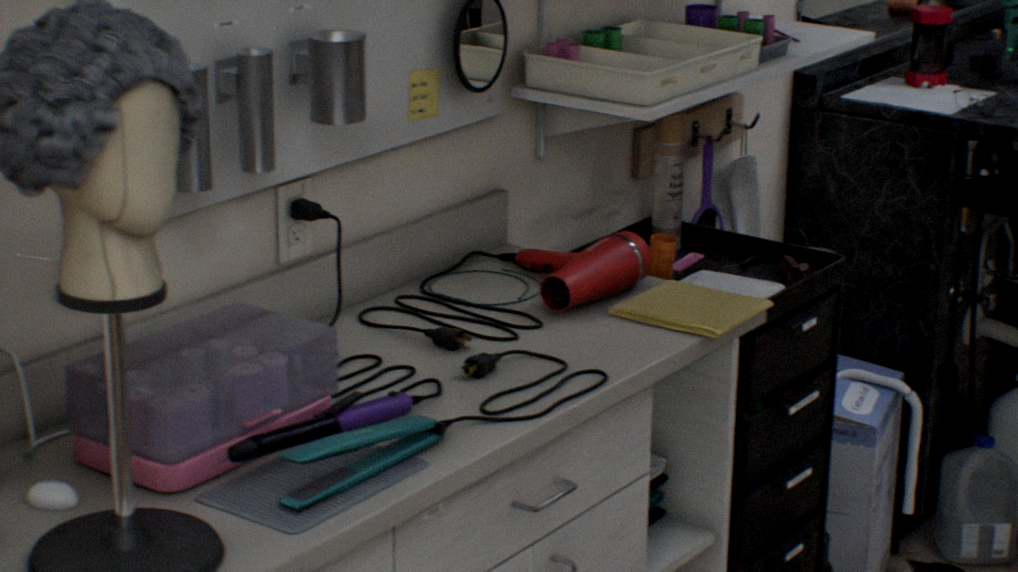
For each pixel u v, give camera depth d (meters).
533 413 2.509
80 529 2.130
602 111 3.034
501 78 3.122
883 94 3.963
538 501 2.557
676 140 3.343
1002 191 3.803
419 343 2.748
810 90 3.937
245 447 2.241
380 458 2.326
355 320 2.835
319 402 2.436
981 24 4.564
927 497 4.239
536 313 2.873
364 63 2.648
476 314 2.852
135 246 1.958
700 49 3.191
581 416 2.554
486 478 2.444
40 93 1.858
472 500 2.428
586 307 2.901
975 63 4.172
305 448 2.223
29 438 2.413
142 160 1.905
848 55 4.103
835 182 3.952
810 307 3.214
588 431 2.626
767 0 3.799
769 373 3.141
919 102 3.896
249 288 2.700
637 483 2.767
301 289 2.792
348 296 2.884
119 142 1.887
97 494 2.261
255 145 2.559
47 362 2.420
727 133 3.730
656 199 3.385
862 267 3.965
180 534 2.120
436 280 3.012
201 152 2.467
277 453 2.378
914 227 3.873
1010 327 4.140
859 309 3.995
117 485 2.068
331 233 2.851
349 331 2.791
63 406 2.457
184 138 1.999
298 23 2.676
